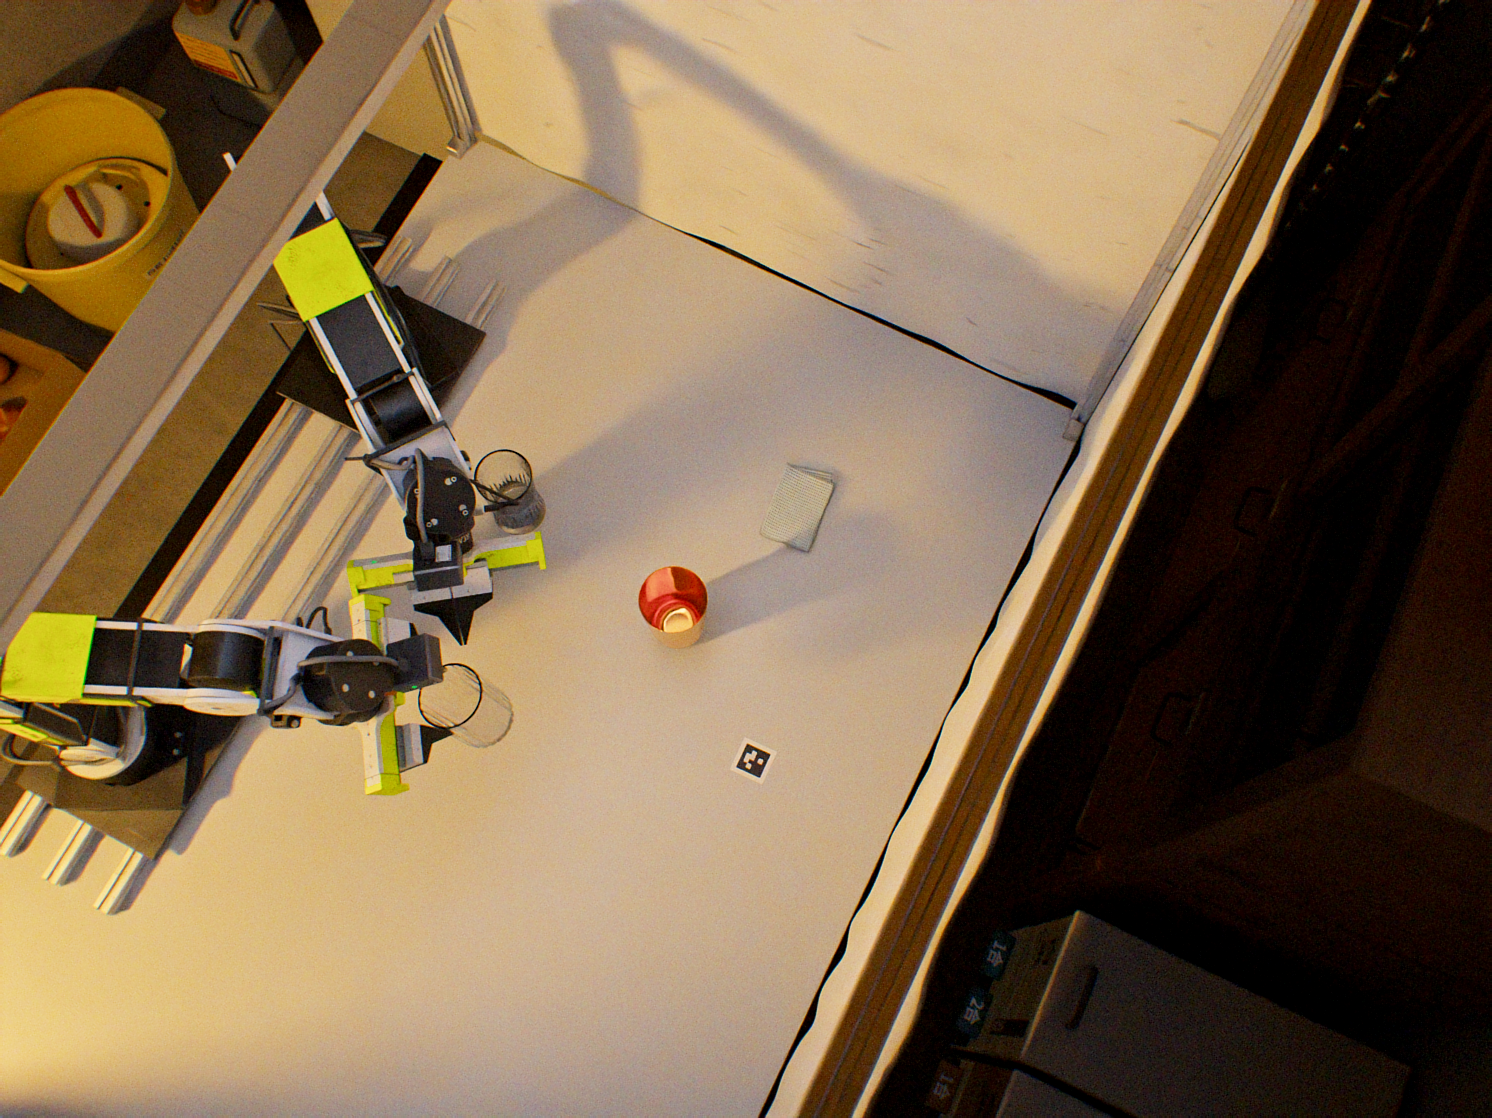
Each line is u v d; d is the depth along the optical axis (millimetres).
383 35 709
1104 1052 1688
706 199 1764
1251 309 2678
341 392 1745
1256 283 2204
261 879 1610
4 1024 1563
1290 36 1072
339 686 1193
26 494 636
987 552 1726
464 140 1880
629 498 1747
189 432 2657
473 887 1606
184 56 2907
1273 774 1187
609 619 1701
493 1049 1555
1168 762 1624
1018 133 1362
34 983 1576
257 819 1630
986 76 1312
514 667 1683
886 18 1303
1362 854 1210
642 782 1642
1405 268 1636
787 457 1764
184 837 1624
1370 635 1253
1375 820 1112
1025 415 1781
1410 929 1361
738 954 1584
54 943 1589
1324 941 1572
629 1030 1560
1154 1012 1702
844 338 1813
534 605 1706
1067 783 2329
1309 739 1158
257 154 689
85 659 1182
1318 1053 1688
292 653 1206
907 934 598
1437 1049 1675
